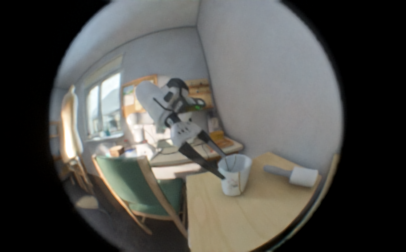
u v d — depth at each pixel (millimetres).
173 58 1284
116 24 506
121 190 357
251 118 598
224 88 953
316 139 129
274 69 298
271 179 213
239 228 96
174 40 1254
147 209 421
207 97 1354
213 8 474
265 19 158
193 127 290
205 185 290
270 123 418
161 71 1284
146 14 642
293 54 152
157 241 309
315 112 133
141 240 253
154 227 504
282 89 291
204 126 1393
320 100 98
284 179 178
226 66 778
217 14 493
